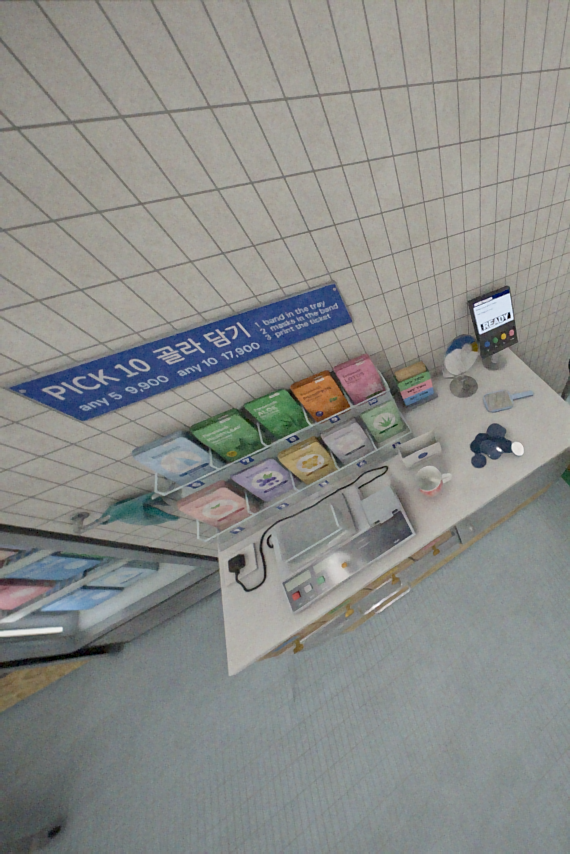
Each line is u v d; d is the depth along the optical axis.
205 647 1.408
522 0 0.585
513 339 1.209
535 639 1.399
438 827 1.077
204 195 0.529
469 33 0.575
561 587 1.525
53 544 0.834
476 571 1.578
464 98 0.644
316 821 1.092
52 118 0.401
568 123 0.816
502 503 1.135
